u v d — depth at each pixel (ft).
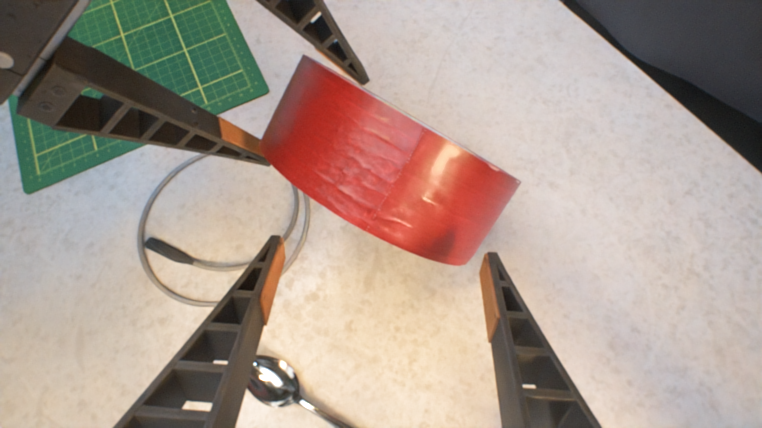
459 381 0.986
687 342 0.990
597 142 1.200
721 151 1.168
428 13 1.415
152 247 1.128
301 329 1.050
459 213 0.645
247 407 0.990
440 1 1.433
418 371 0.999
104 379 1.031
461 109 1.266
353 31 1.404
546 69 1.304
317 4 0.575
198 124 0.680
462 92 1.289
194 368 0.438
